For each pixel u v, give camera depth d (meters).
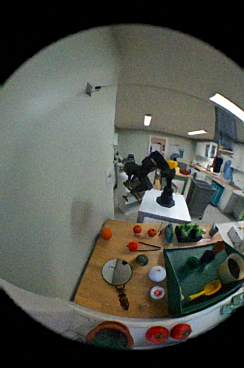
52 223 0.206
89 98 0.264
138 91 1.021
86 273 0.317
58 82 0.101
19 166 0.101
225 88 0.290
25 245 0.101
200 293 0.162
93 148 0.419
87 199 0.427
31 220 0.134
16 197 0.098
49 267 0.152
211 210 2.193
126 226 0.660
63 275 0.199
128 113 2.207
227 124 0.201
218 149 2.517
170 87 0.761
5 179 0.071
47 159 0.177
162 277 0.287
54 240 0.204
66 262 0.238
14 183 0.093
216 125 0.231
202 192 1.601
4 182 0.069
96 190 0.524
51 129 0.162
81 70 0.137
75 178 0.318
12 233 0.076
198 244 0.480
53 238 0.202
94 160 0.453
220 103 0.567
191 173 4.399
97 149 0.464
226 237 0.464
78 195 0.348
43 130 0.139
